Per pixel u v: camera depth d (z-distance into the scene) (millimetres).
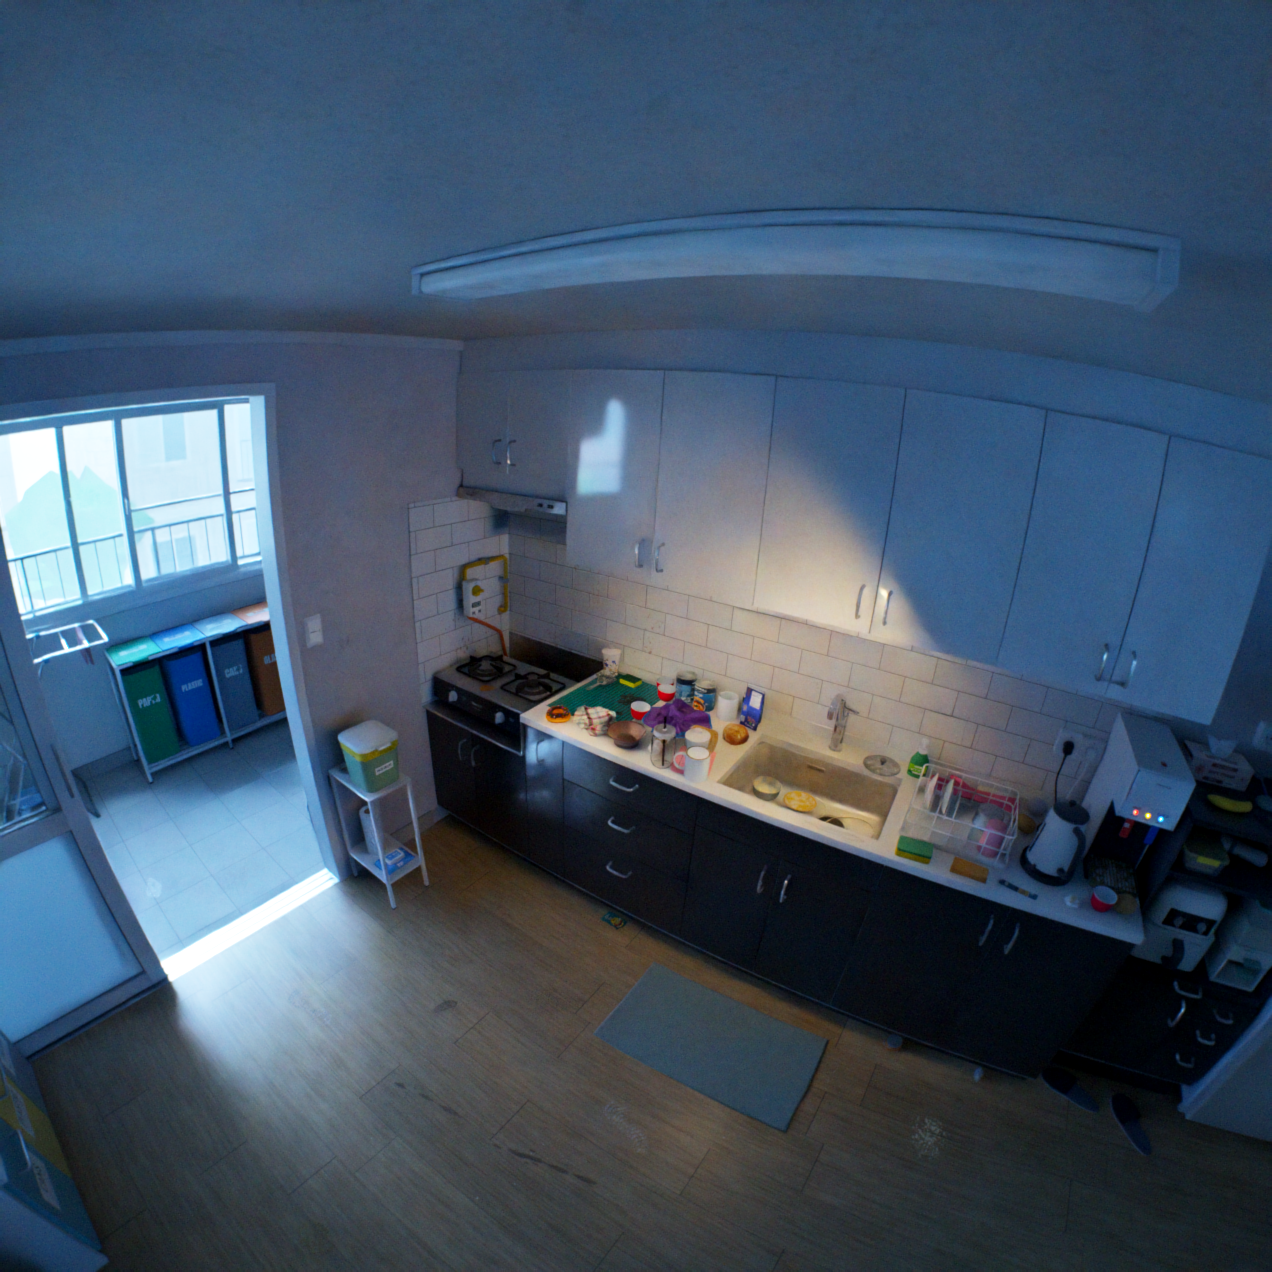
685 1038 1887
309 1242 1048
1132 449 1220
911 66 289
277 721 3680
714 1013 1994
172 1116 1270
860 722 2190
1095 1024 1482
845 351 1586
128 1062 1384
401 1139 1416
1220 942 1298
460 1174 1342
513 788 2514
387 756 2198
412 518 2400
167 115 315
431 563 2549
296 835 2692
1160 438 1170
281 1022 1723
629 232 753
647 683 2651
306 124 388
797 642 2249
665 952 2277
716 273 820
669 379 1890
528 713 2338
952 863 1592
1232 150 249
